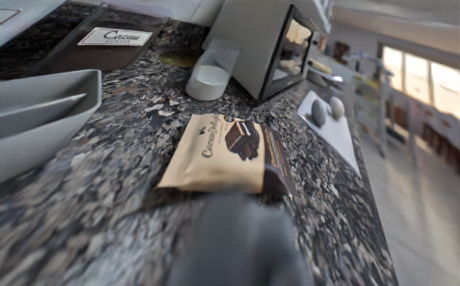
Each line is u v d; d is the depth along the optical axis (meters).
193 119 0.214
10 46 0.294
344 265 0.181
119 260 0.131
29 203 0.145
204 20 0.552
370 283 0.184
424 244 1.422
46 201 0.146
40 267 0.127
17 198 0.147
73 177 0.158
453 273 1.382
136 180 0.161
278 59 0.356
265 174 0.184
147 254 0.135
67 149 0.174
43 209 0.143
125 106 0.223
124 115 0.211
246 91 0.365
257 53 0.368
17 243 0.132
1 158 0.146
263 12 0.424
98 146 0.178
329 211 0.211
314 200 0.210
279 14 0.387
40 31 0.305
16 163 0.151
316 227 0.190
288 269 0.073
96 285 0.124
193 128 0.201
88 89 0.208
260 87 0.326
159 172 0.169
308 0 0.951
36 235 0.135
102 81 0.258
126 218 0.144
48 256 0.129
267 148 0.208
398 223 1.426
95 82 0.209
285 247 0.075
